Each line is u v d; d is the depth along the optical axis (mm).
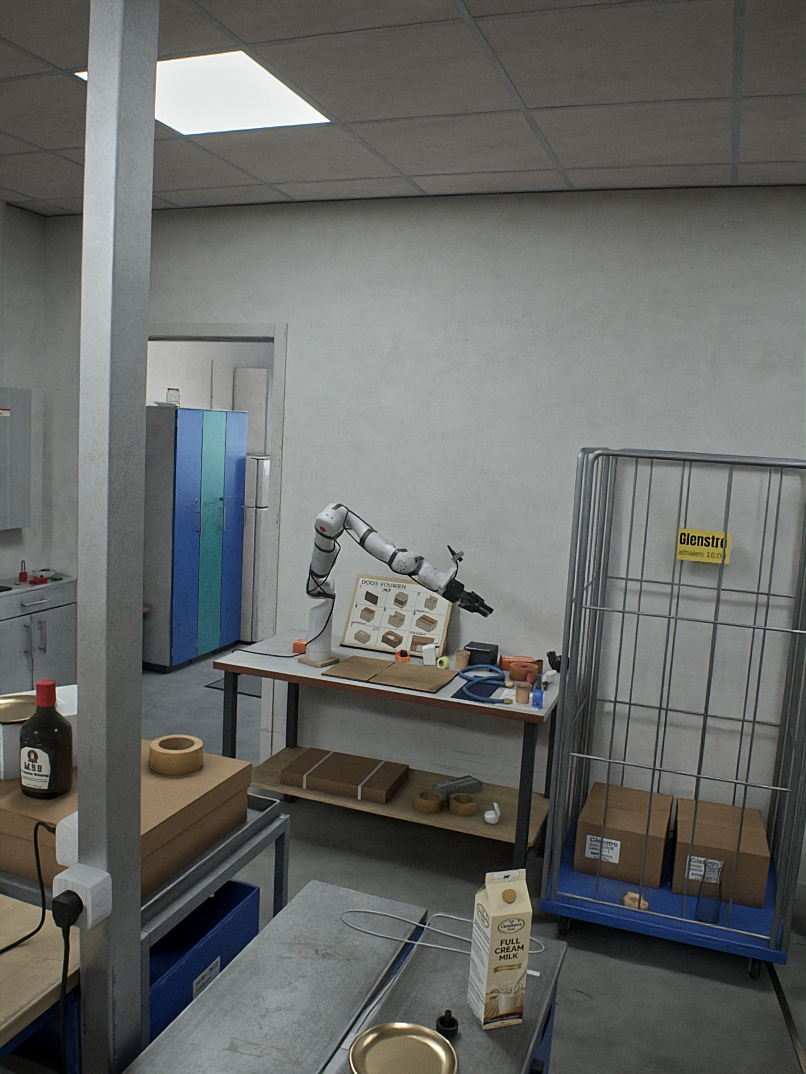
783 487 3222
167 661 5866
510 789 3644
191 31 2117
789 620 3260
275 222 3848
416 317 3662
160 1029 1605
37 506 4438
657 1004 2662
